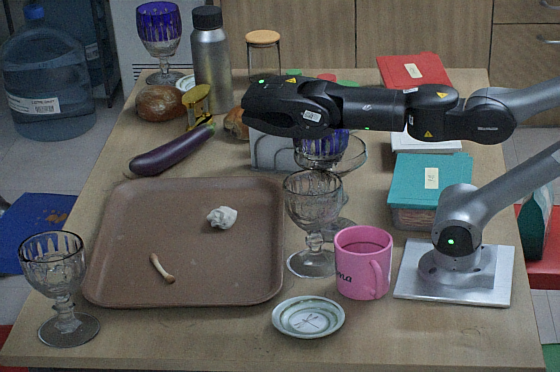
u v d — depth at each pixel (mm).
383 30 3223
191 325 1481
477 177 1815
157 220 1723
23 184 3250
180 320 1492
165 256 1630
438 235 1471
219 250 1639
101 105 3728
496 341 1425
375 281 1494
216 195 1787
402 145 1838
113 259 1628
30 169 3333
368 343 1431
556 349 1822
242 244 1651
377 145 1931
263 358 1412
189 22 3485
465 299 1497
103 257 1625
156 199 1783
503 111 1358
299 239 1664
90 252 1653
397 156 1765
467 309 1489
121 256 1634
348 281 1499
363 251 1551
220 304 1489
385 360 1399
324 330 1445
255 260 1611
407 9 3177
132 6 3466
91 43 3624
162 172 1871
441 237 1464
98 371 1483
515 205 2246
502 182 1444
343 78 2196
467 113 1371
